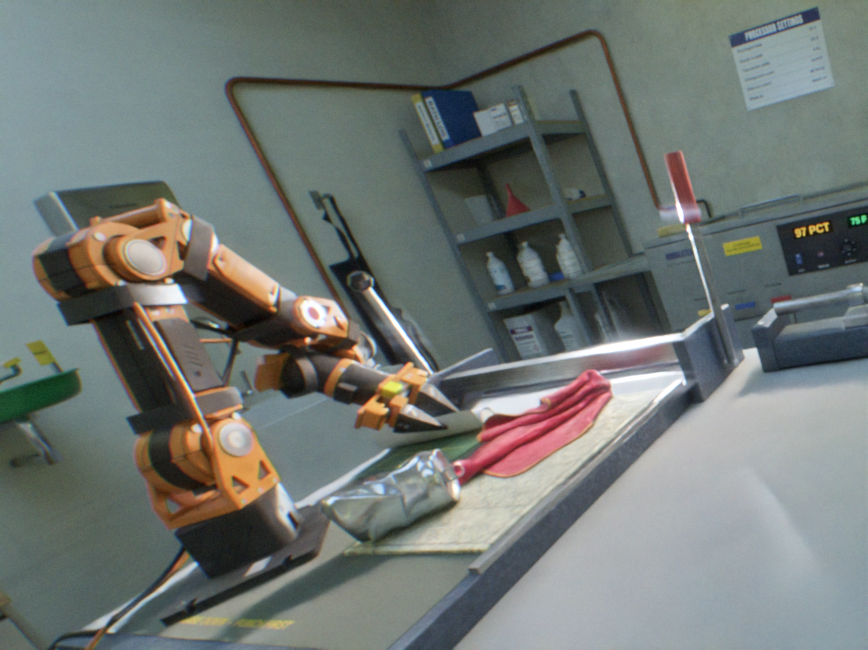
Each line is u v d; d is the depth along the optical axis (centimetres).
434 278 277.9
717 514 51.7
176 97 186.7
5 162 146.8
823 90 257.7
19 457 141.7
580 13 265.1
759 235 211.7
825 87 256.5
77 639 49.9
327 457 173.9
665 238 220.2
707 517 51.6
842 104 258.5
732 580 42.5
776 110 265.6
